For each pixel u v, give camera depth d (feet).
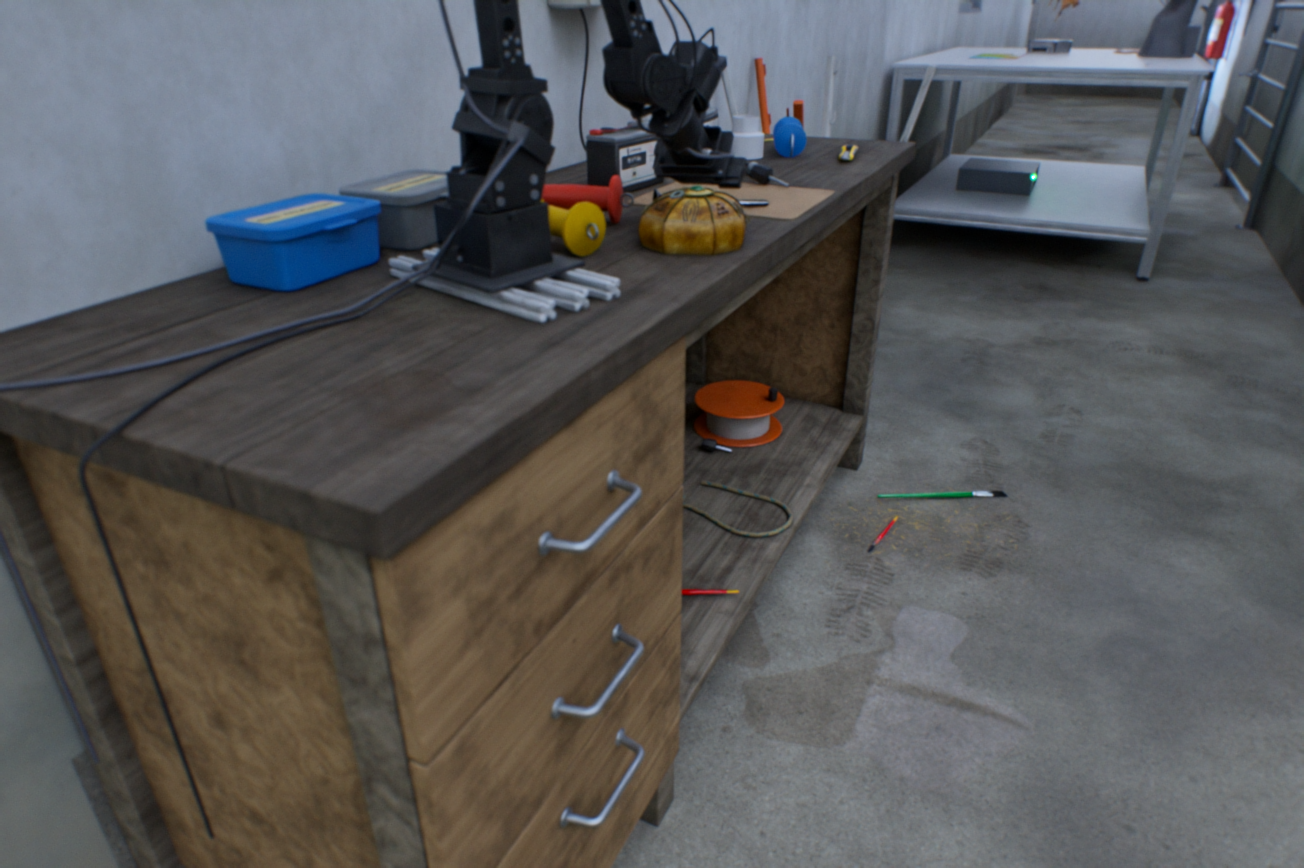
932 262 13.751
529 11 4.892
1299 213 12.885
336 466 1.919
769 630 5.654
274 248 2.991
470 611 2.181
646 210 3.605
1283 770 4.600
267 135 3.494
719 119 7.707
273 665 2.447
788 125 5.733
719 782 4.547
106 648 2.939
